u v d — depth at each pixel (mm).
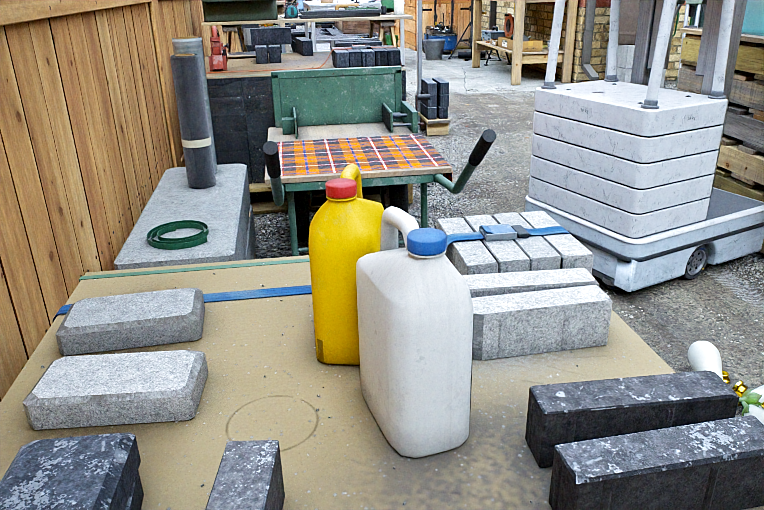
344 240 892
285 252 2545
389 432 793
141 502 718
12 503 604
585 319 983
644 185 1934
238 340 1049
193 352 935
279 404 888
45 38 1517
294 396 905
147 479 758
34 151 1403
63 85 1611
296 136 2494
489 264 1112
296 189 2031
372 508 709
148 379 870
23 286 1291
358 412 868
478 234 1225
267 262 1335
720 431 693
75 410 837
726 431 693
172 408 848
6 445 819
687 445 674
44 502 604
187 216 1905
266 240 2667
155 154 2632
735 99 2470
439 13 9261
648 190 1947
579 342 998
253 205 3021
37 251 1375
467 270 1111
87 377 877
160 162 2722
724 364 1748
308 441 816
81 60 1772
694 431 694
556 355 988
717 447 670
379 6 7472
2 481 636
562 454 666
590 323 988
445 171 2081
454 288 714
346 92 2686
